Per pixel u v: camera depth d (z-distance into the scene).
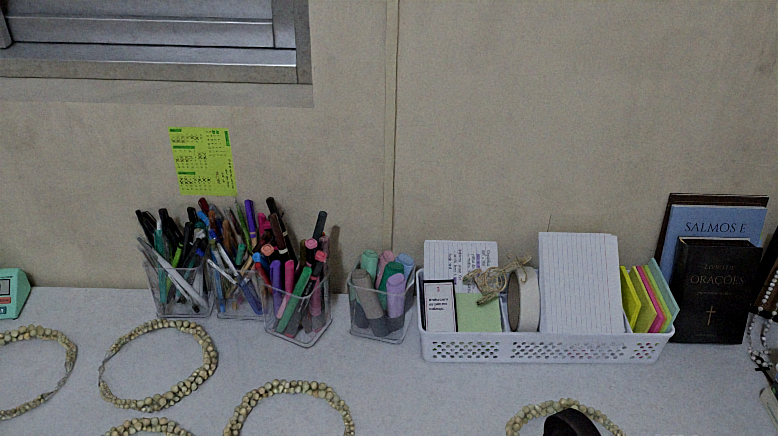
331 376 0.864
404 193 0.892
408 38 0.766
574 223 0.918
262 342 0.908
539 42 0.767
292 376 0.863
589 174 0.871
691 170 0.866
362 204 0.904
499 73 0.790
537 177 0.875
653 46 0.768
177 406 0.822
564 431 0.724
